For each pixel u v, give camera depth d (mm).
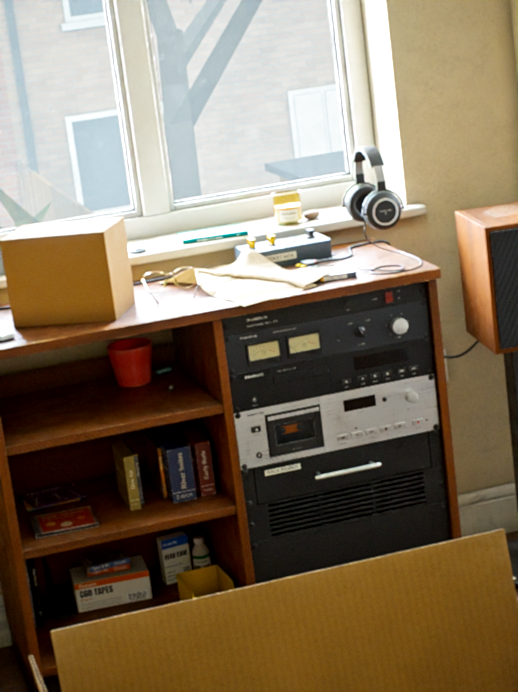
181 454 4021
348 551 4086
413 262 4070
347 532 4075
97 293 3848
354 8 4495
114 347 4191
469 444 4640
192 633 1678
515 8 4394
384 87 4445
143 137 4409
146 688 1666
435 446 4094
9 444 3812
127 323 3818
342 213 4456
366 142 4578
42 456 4273
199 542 4293
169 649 1672
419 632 1736
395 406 4044
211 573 4201
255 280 4033
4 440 3847
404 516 4109
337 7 4498
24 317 3897
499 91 4459
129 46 4352
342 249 4316
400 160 4430
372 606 1724
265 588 1697
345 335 3974
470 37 4408
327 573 1713
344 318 3964
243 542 3992
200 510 3972
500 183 4512
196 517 3953
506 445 4671
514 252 4135
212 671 1682
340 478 4041
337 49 4528
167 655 1672
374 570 1725
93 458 4311
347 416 4016
